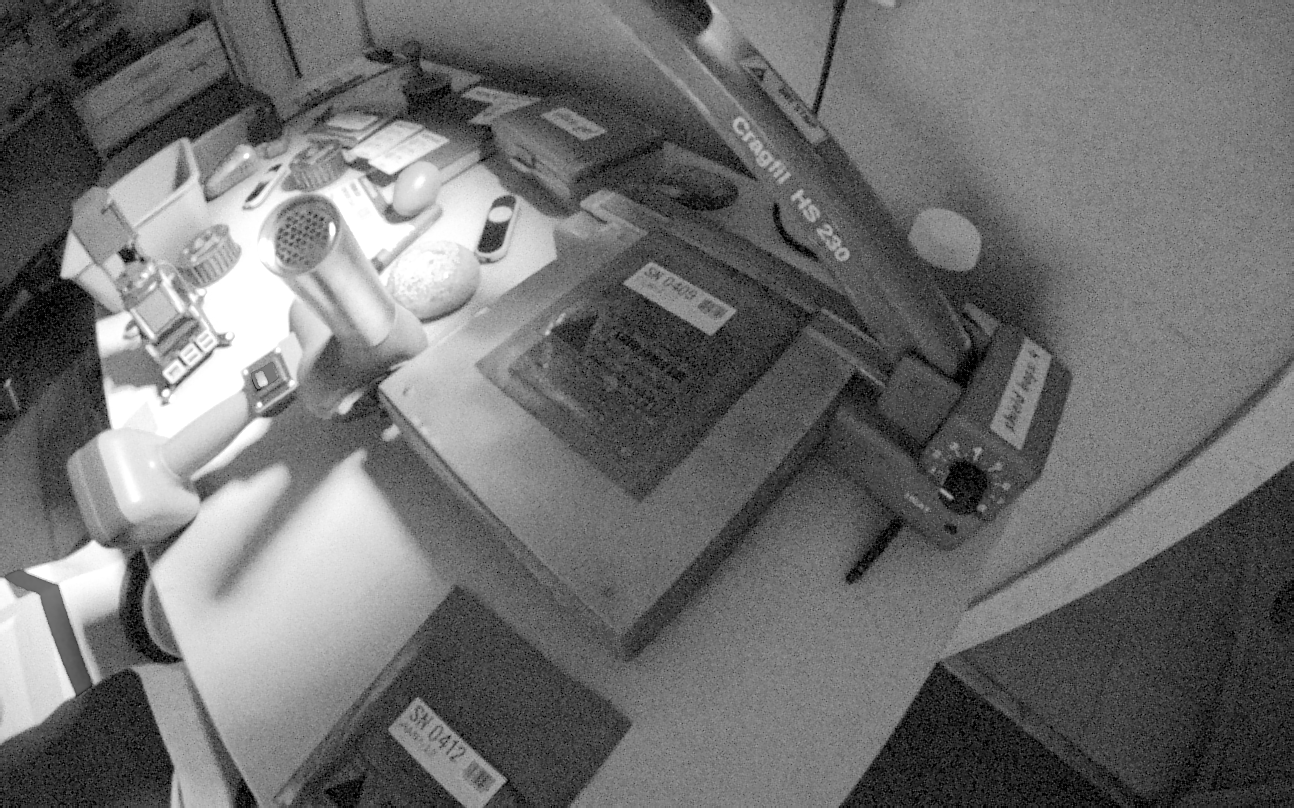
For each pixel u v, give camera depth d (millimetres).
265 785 215
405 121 549
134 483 238
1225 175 193
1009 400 219
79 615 332
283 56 1320
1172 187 232
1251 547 894
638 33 227
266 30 1298
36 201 1529
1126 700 795
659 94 532
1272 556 788
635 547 233
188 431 268
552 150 432
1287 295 189
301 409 351
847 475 303
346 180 521
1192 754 681
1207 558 942
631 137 442
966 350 242
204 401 359
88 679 321
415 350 304
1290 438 215
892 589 277
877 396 281
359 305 213
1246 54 134
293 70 1381
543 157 433
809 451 285
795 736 238
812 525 300
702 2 217
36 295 1503
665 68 234
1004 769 770
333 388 277
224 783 484
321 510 309
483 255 418
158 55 1466
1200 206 221
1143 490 374
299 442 336
